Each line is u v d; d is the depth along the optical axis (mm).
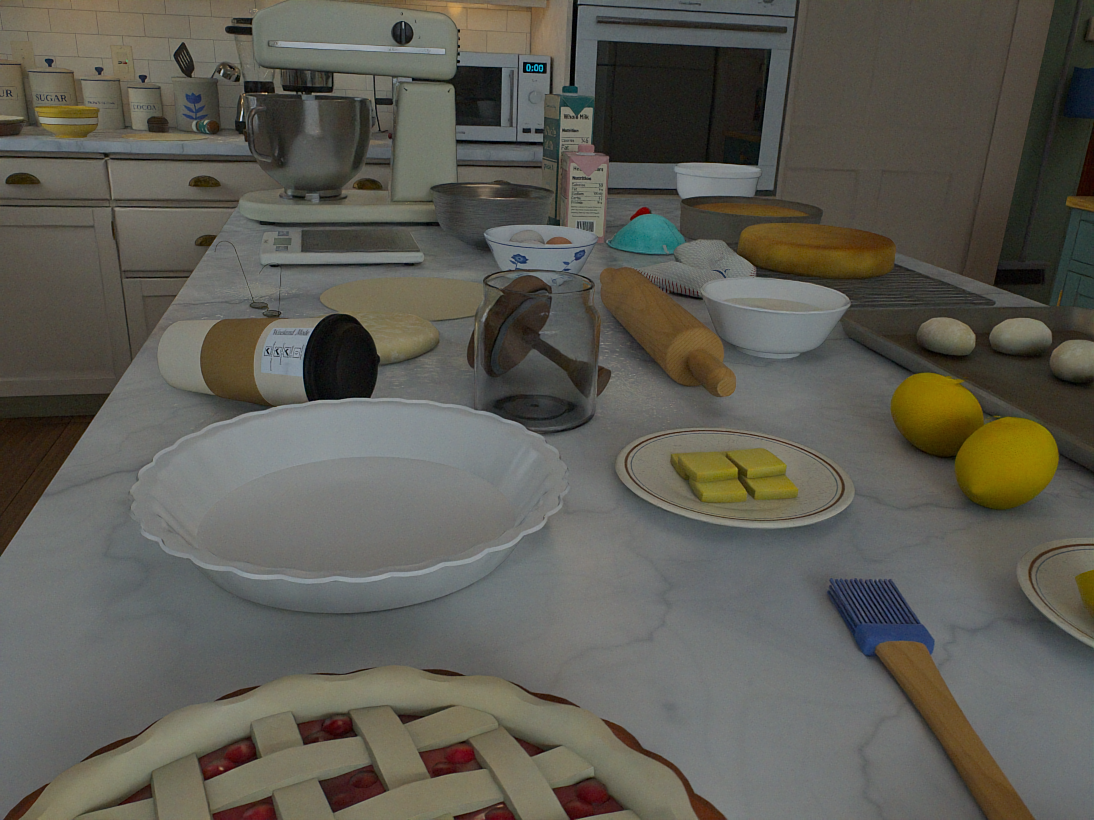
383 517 559
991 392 774
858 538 572
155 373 808
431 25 1489
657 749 387
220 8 3249
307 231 1356
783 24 3099
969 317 1058
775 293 1003
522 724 333
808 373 885
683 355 816
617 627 470
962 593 515
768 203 1699
